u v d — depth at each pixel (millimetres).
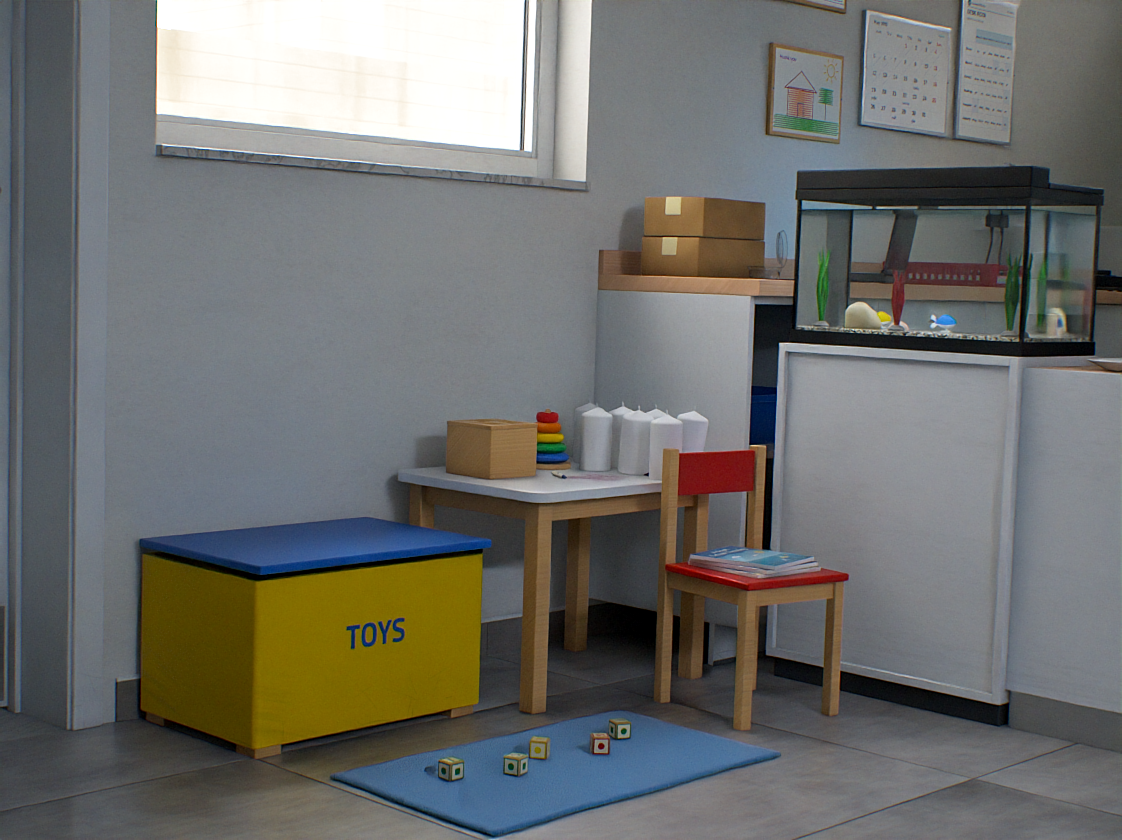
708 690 3875
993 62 5514
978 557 3648
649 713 3653
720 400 4074
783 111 4777
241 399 3602
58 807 2899
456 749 3297
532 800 3000
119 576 3431
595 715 3587
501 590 4180
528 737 3399
